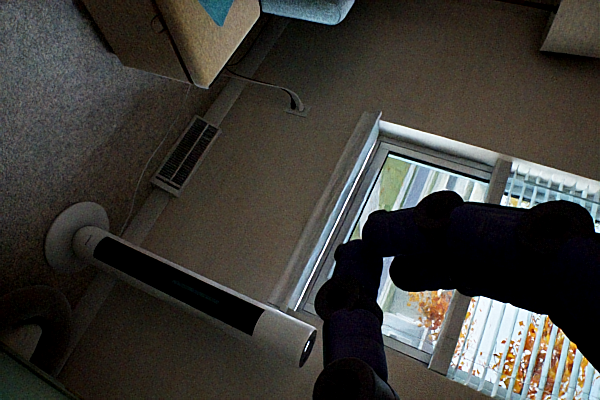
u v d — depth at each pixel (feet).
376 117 5.801
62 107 4.106
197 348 4.793
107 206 5.156
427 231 0.276
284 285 4.951
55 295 4.417
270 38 6.973
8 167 3.790
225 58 4.114
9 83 3.532
